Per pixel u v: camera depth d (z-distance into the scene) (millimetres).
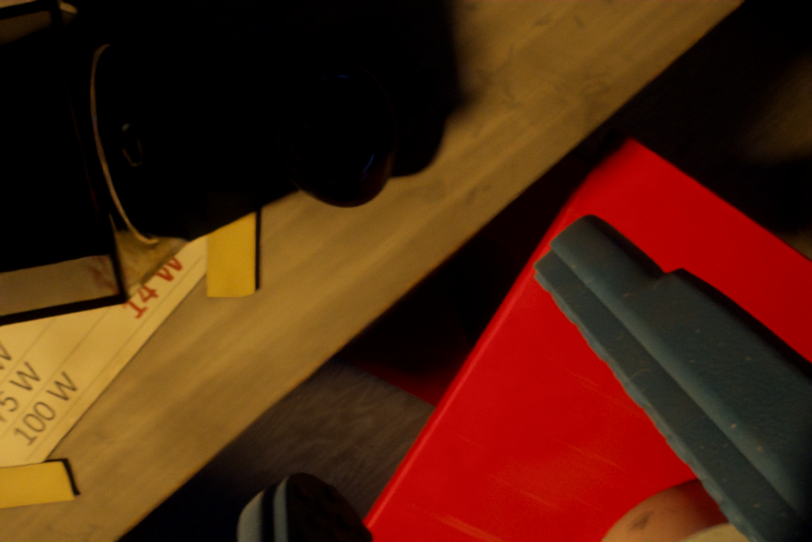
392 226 259
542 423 387
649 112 1224
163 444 269
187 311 258
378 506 393
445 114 251
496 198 260
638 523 393
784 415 51
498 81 251
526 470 393
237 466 1298
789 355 54
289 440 1296
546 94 253
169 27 235
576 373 383
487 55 248
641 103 1218
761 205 1284
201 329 260
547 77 252
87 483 270
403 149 253
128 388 263
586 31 250
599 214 363
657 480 404
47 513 271
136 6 233
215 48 238
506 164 258
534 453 391
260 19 238
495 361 376
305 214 255
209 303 258
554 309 373
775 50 1220
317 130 243
